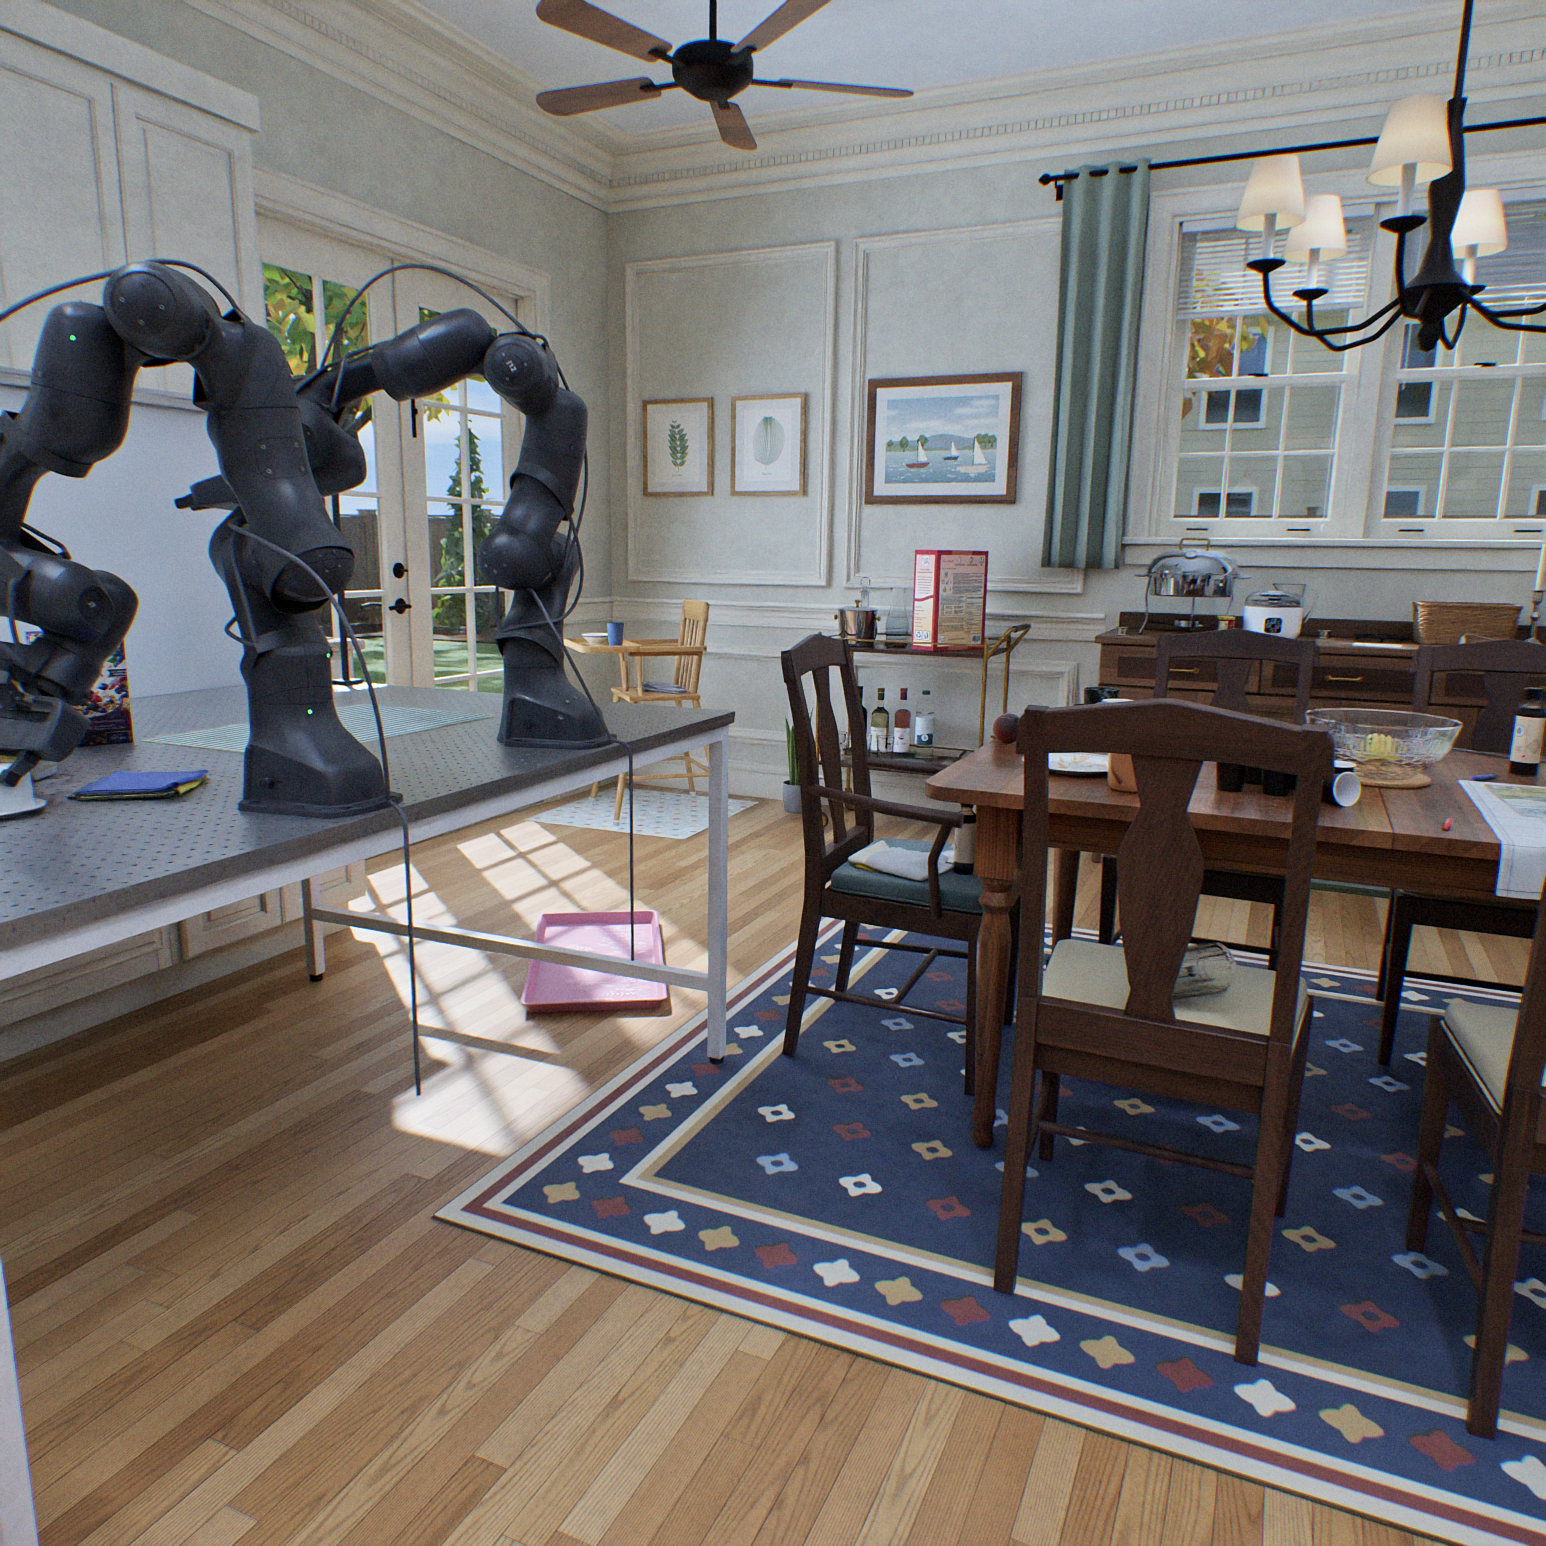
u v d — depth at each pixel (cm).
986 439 486.9
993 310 478.1
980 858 220.0
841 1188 217.0
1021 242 468.9
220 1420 158.1
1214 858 204.3
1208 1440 156.3
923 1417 160.5
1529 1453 154.8
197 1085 255.6
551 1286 187.8
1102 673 434.7
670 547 561.2
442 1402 162.0
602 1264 192.9
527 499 198.8
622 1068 267.0
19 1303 181.7
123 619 158.2
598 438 556.1
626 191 535.9
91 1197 211.3
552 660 207.5
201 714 238.9
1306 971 334.5
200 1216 205.9
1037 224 463.3
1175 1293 187.4
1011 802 209.4
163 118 299.4
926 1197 214.3
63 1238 198.8
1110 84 435.9
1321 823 189.3
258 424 145.3
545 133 485.8
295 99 377.2
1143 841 166.2
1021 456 483.4
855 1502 146.0
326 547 146.4
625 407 558.4
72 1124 237.7
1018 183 465.5
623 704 263.5
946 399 491.1
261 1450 153.0
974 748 513.5
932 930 251.5
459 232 454.0
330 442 197.4
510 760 192.4
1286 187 207.0
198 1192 213.5
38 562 146.5
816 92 455.6
